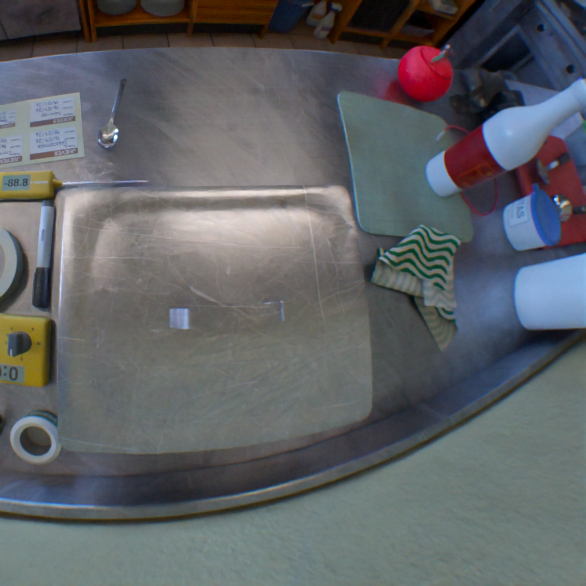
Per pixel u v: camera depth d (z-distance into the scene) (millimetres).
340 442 262
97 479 274
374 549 111
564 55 668
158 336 273
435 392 278
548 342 228
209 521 207
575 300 192
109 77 488
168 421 243
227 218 312
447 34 1725
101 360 267
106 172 427
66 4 1383
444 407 236
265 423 235
